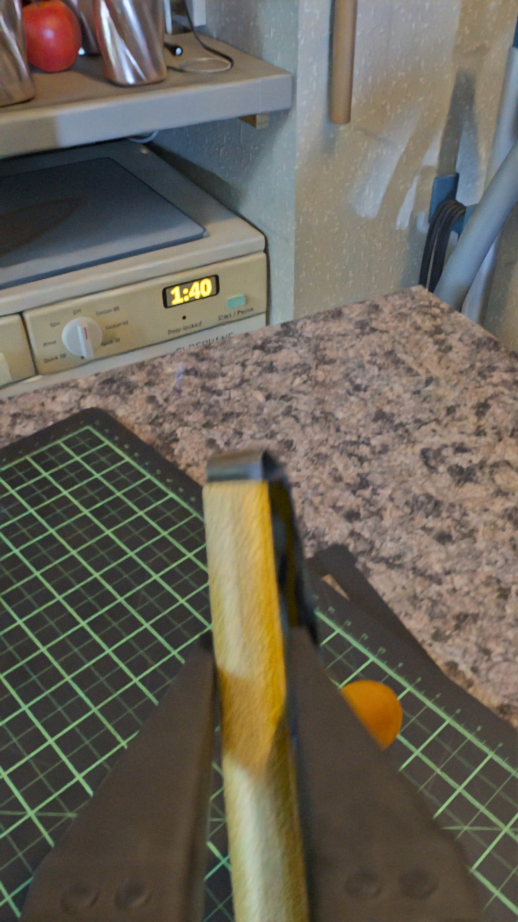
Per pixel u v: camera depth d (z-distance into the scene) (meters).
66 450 0.545
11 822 0.346
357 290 1.035
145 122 0.766
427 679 0.402
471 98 0.946
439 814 0.348
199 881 0.113
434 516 0.498
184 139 1.119
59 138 0.733
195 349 0.652
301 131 0.854
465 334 0.670
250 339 0.664
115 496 0.509
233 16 0.887
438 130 0.949
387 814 0.112
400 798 0.115
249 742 0.150
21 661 0.411
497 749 0.372
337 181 0.917
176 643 0.419
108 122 0.748
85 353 0.917
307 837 0.110
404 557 0.471
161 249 0.947
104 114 0.741
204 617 0.433
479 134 0.985
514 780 0.360
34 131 0.719
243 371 0.626
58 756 0.370
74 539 0.479
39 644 0.419
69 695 0.395
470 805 0.351
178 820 0.112
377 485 0.521
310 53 0.807
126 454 0.542
